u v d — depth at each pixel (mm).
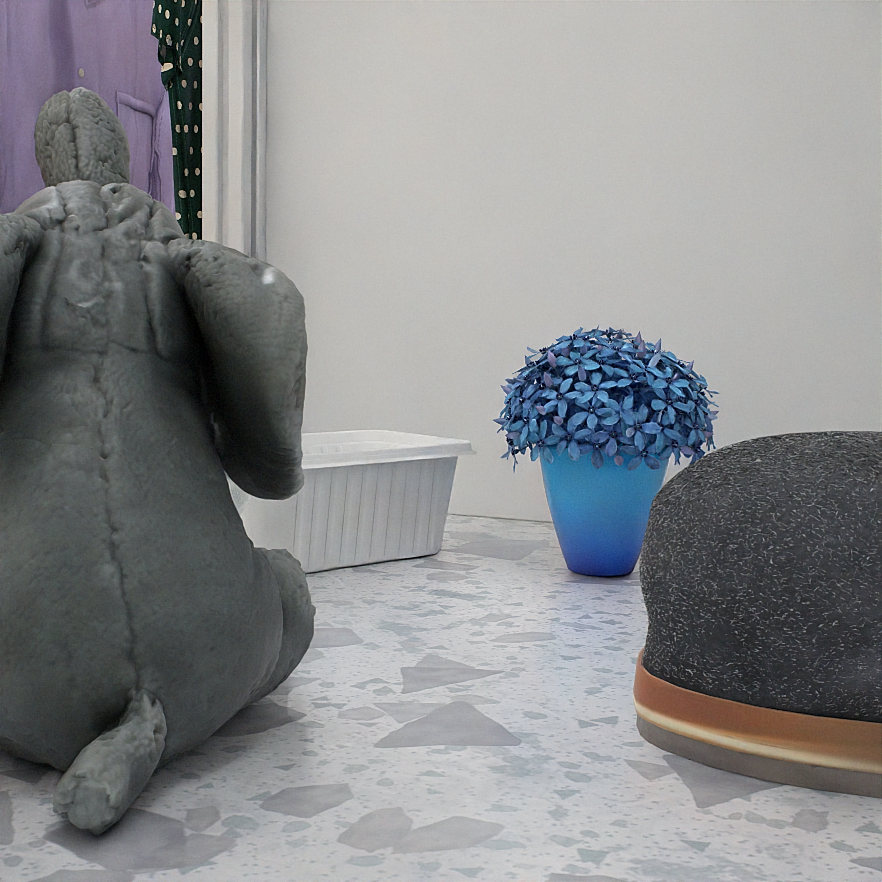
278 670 564
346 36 1106
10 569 460
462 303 1087
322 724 548
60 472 470
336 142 1118
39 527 463
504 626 722
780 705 490
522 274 1066
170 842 426
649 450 811
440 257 1091
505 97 1058
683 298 1019
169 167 1856
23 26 1567
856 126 961
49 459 472
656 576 530
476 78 1066
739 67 988
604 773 497
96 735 460
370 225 1112
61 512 464
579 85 1035
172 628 467
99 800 419
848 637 465
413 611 754
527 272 1064
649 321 1030
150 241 521
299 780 484
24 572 459
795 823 452
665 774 497
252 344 495
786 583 476
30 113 1582
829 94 966
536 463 1075
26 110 1572
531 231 1060
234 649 486
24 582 458
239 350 499
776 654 483
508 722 556
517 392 848
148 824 440
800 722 485
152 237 521
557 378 830
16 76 1557
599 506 837
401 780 486
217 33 1107
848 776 480
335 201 1123
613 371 811
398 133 1096
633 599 796
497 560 910
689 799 472
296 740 528
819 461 506
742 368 1006
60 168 608
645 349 832
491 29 1058
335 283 1129
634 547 855
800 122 975
